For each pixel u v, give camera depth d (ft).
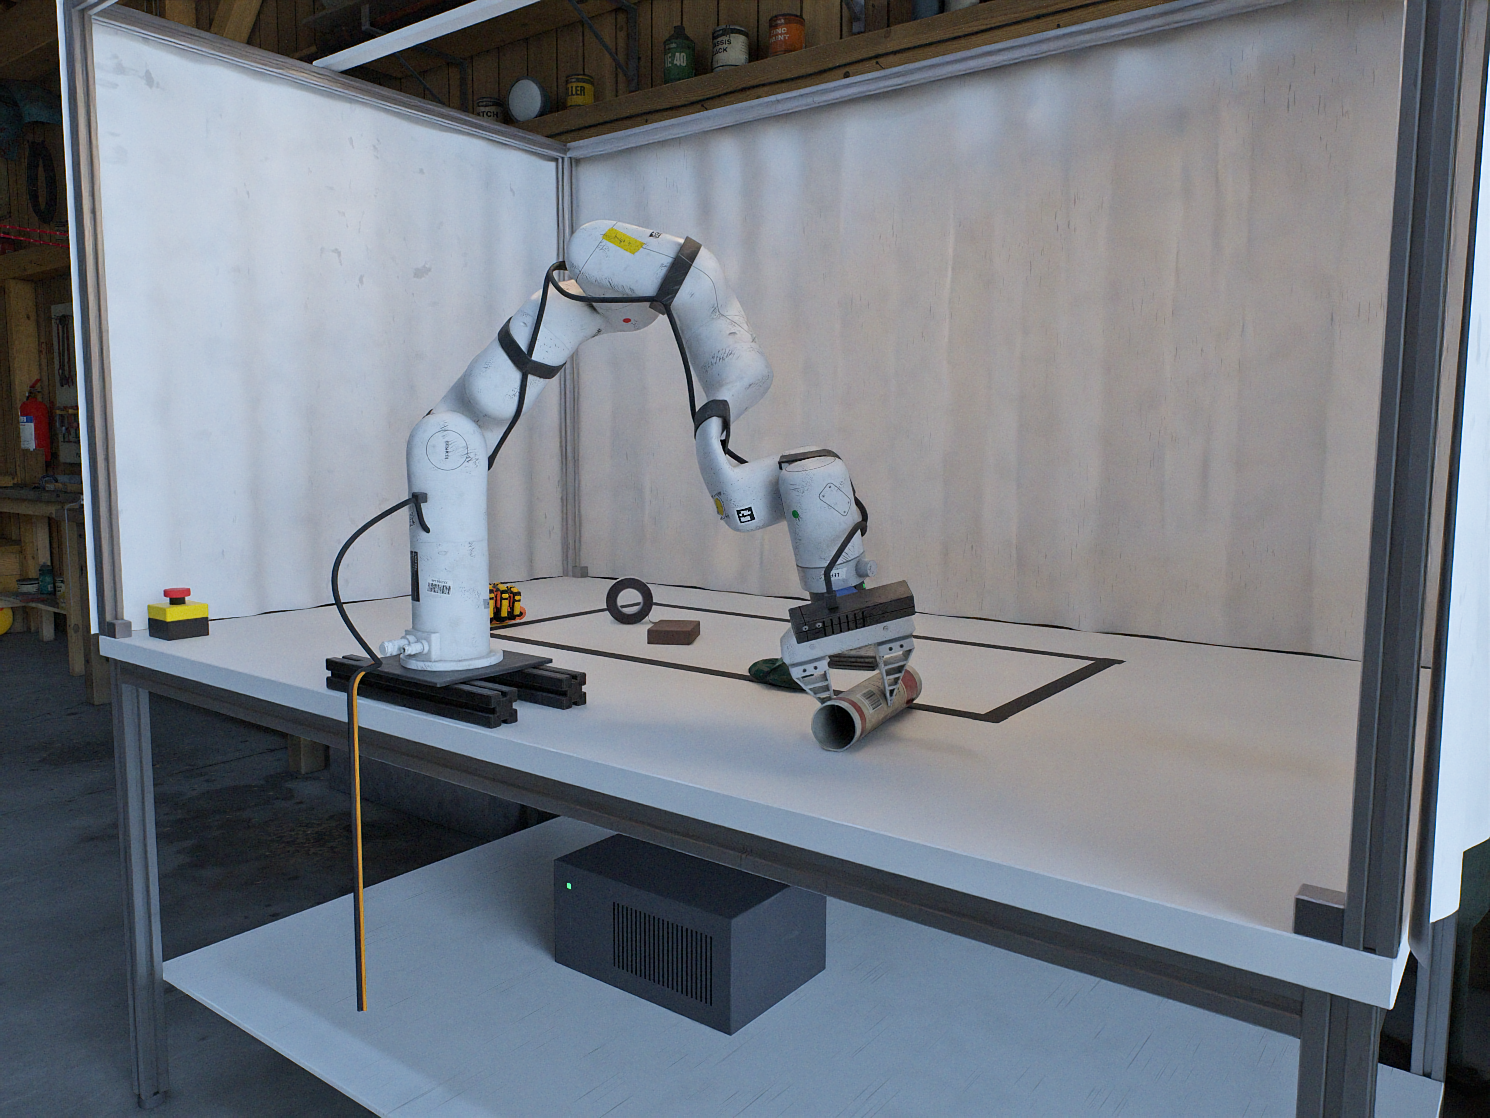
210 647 5.536
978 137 6.383
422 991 5.917
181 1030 6.912
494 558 8.155
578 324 4.378
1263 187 5.487
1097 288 6.014
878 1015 5.695
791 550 7.498
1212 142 5.618
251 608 6.563
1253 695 4.596
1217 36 5.564
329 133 6.839
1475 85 4.942
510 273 8.046
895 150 6.734
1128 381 5.977
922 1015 5.697
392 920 6.796
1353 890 2.253
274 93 6.530
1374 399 5.251
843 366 7.037
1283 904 2.488
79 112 5.537
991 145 6.357
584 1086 5.049
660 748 3.739
